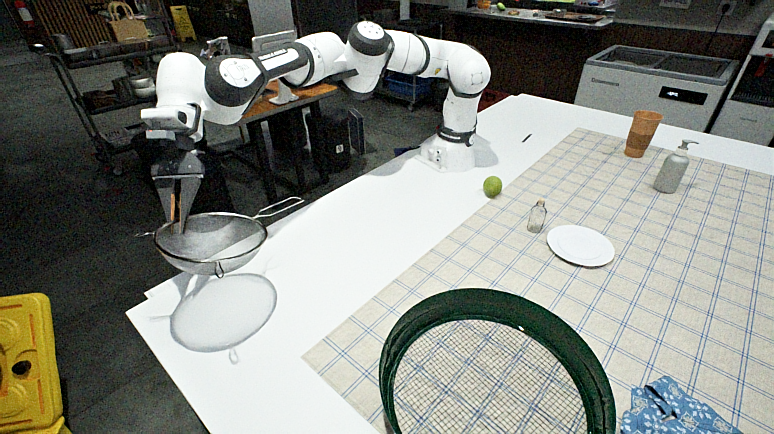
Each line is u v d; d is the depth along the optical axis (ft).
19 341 4.037
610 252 3.106
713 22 8.535
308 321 2.641
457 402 2.158
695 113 7.639
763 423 2.040
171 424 4.923
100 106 9.570
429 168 4.399
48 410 4.072
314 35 3.219
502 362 2.359
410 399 2.177
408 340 2.498
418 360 2.379
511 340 2.487
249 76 2.543
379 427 2.054
